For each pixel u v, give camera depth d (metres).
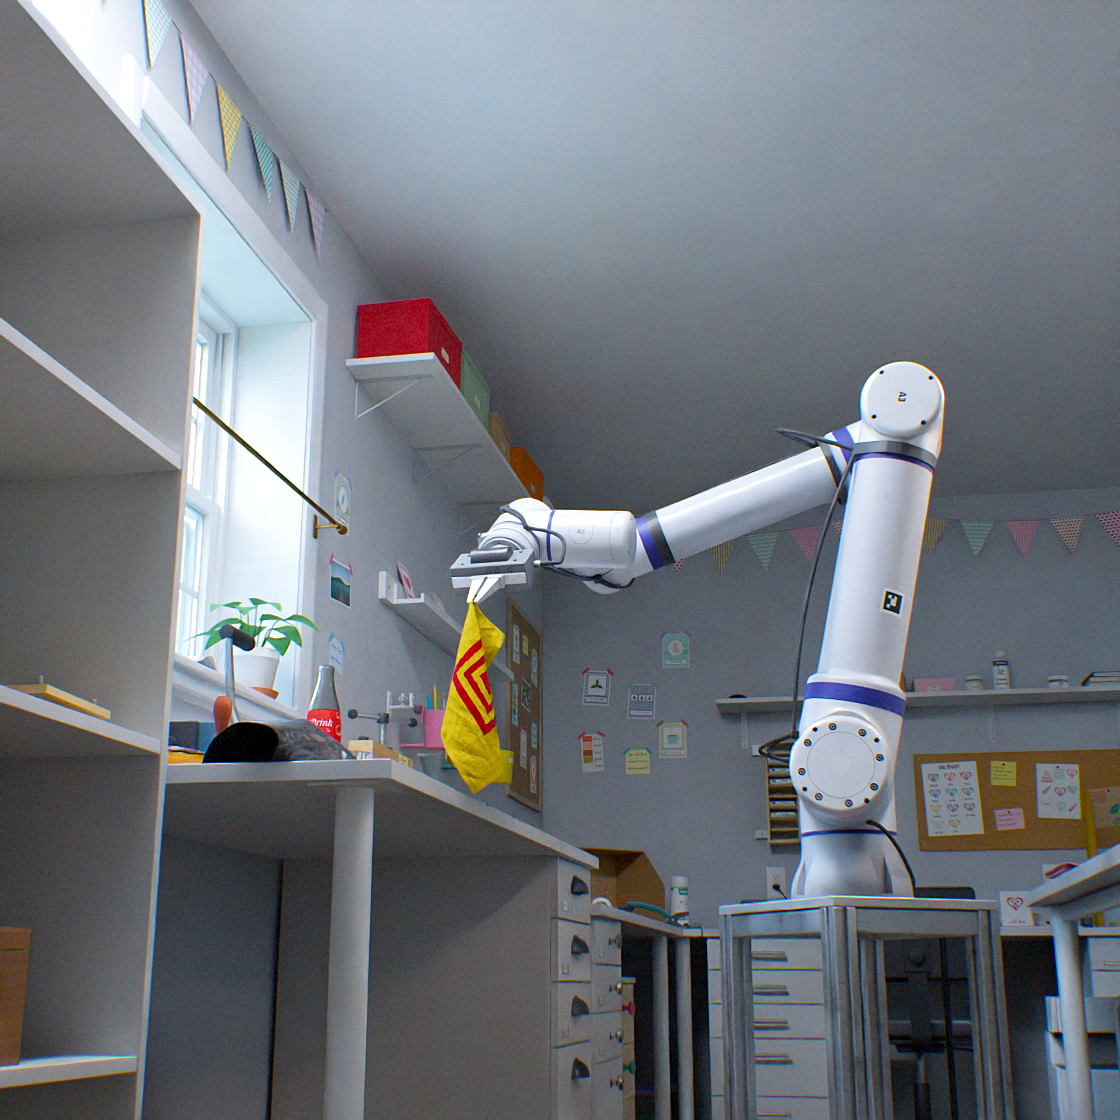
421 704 4.279
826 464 2.612
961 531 5.852
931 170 3.533
